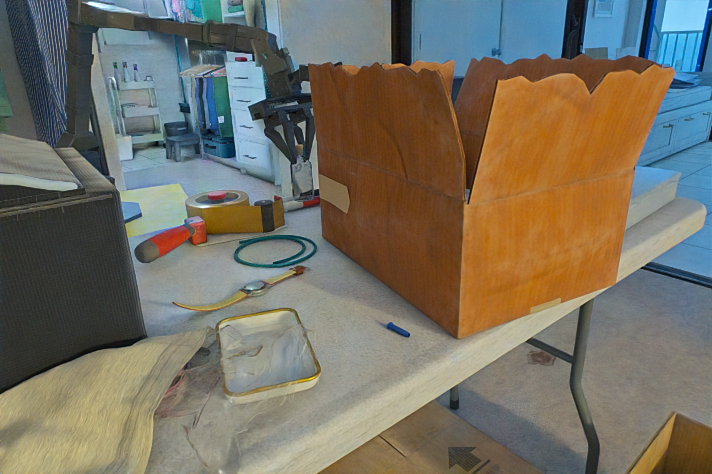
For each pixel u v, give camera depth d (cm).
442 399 155.3
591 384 159.8
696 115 469.5
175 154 496.7
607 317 197.5
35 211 41.0
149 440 38.8
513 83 42.5
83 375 42.5
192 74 479.3
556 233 54.4
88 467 37.9
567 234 55.3
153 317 60.1
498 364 171.2
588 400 152.8
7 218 40.0
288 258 74.4
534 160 49.1
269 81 86.5
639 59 57.4
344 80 63.7
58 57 169.1
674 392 155.0
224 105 439.5
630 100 51.2
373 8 315.0
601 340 182.7
